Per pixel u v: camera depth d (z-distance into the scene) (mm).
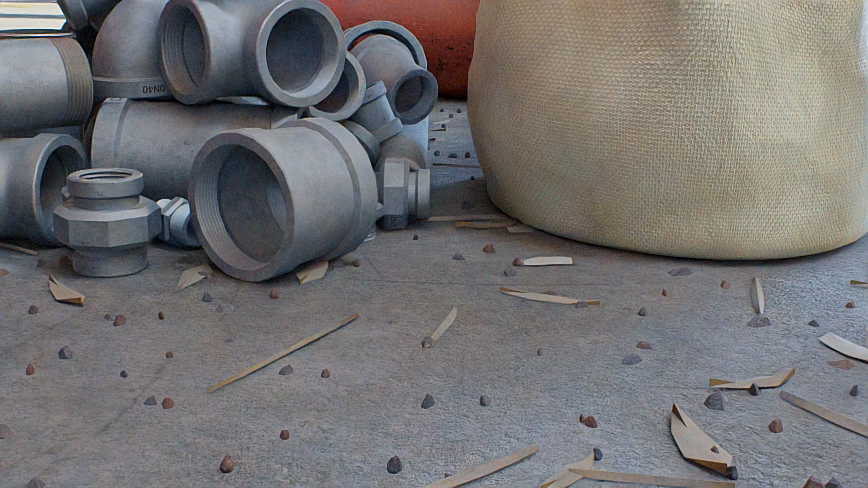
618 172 684
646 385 494
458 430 443
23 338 538
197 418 450
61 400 465
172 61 751
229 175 663
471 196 875
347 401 470
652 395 483
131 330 552
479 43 769
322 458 416
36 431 435
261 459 415
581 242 740
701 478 406
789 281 659
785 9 659
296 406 464
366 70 966
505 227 777
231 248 660
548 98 701
